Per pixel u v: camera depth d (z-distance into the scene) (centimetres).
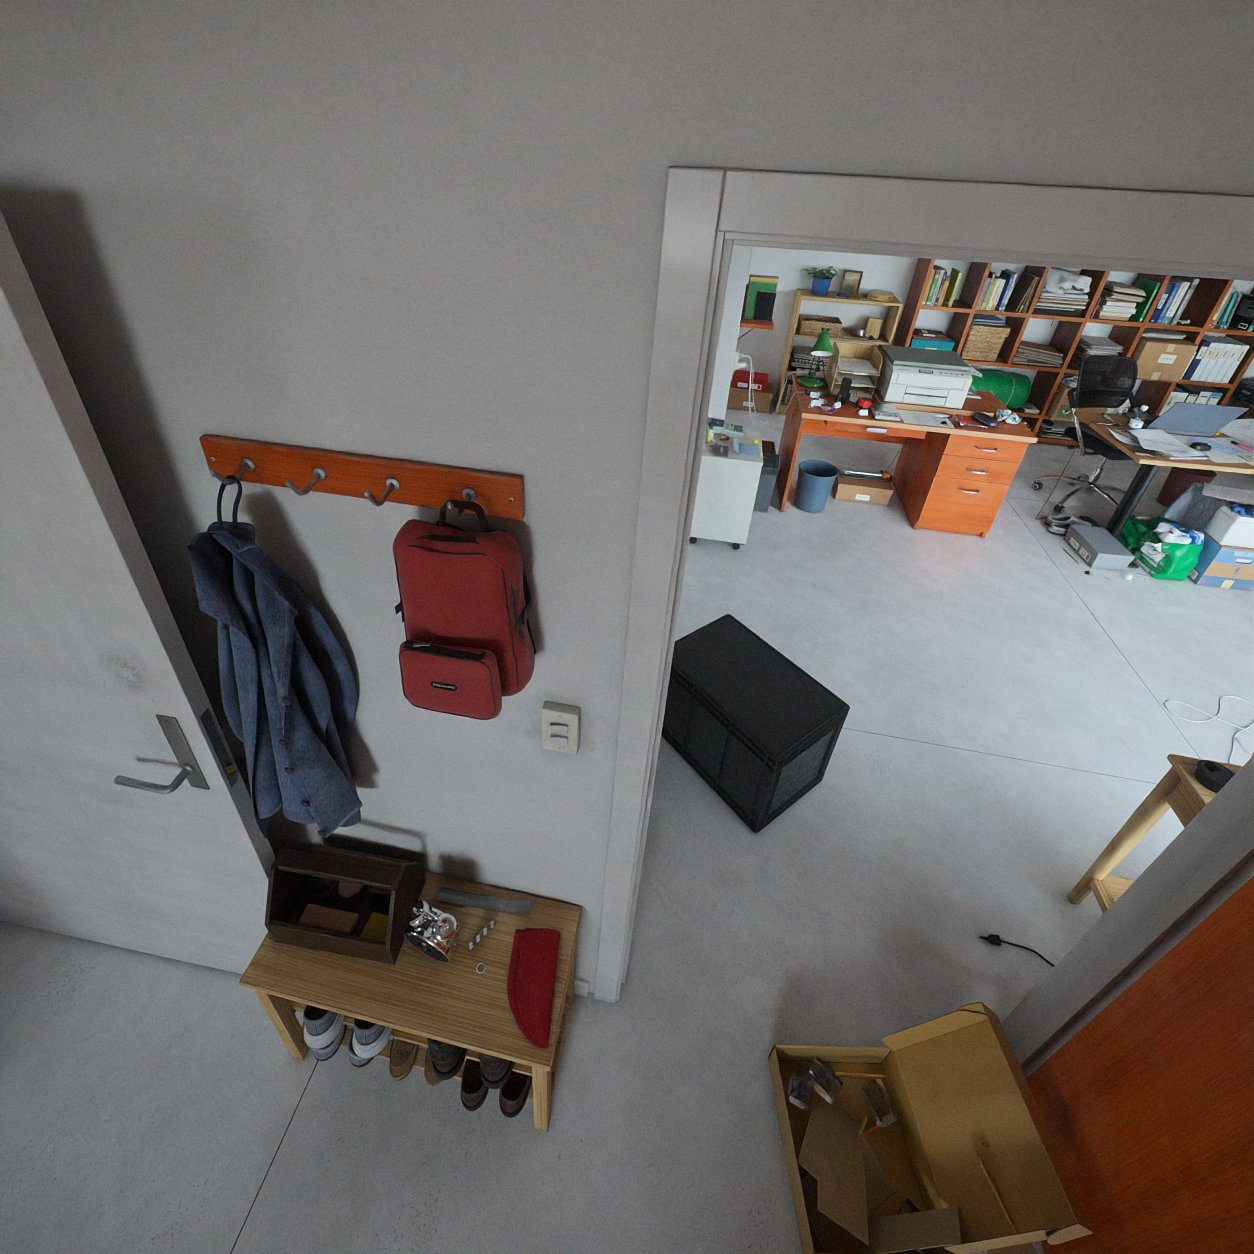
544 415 86.3
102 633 105.3
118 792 133.5
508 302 79.1
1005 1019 170.4
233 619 98.7
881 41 59.0
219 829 134.8
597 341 79.4
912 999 179.6
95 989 174.2
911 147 62.7
